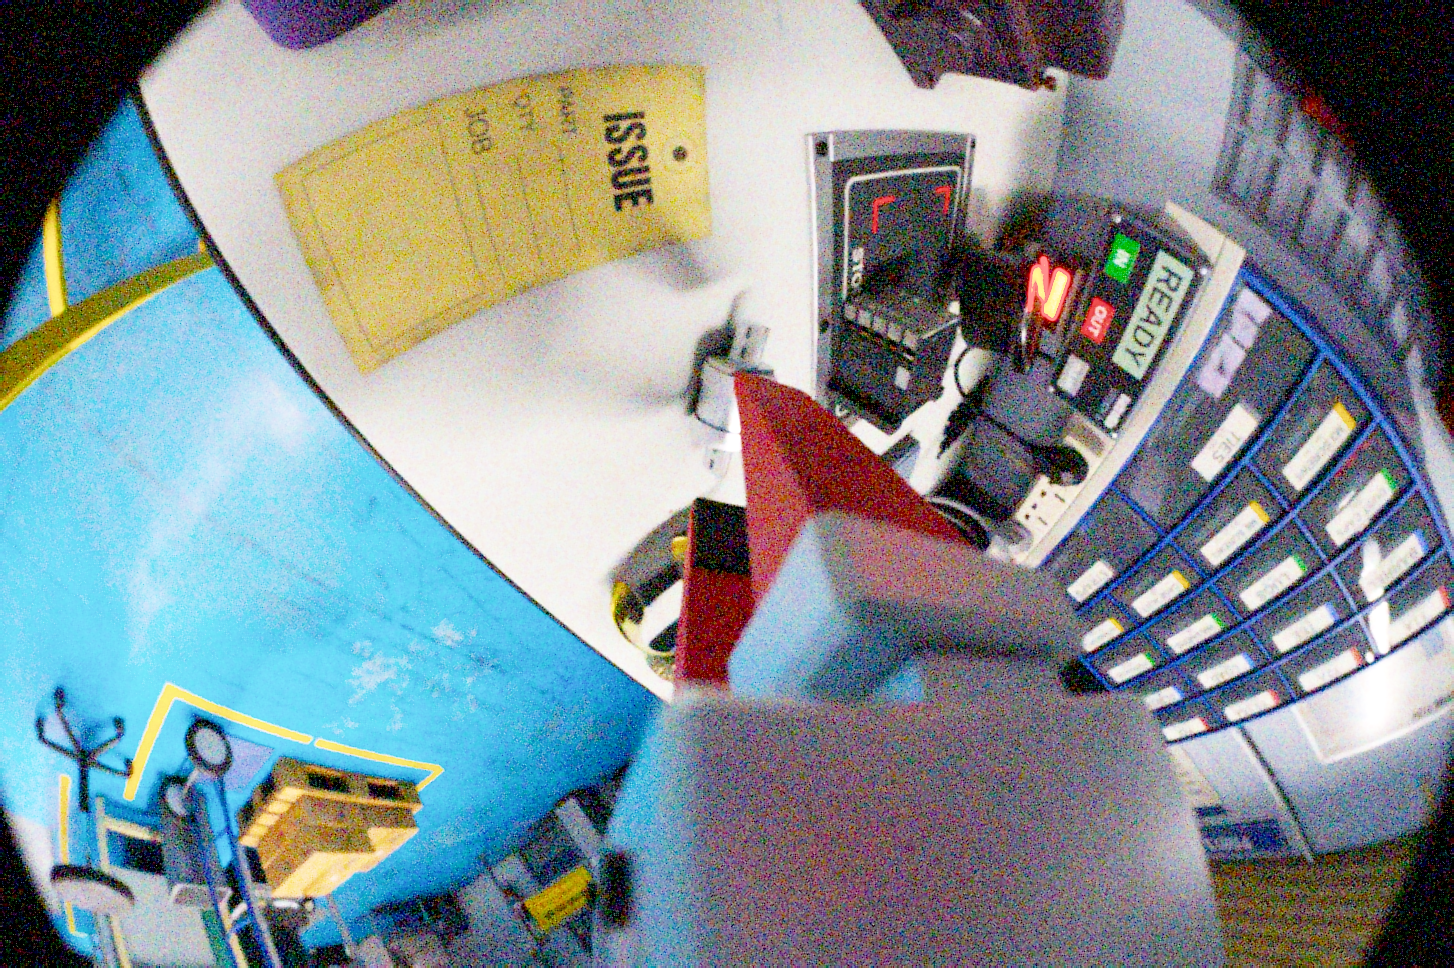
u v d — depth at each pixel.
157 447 0.314
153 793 0.423
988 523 0.384
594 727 2.616
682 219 0.106
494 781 2.181
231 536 0.557
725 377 0.142
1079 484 0.275
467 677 1.482
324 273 0.054
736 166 0.102
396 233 0.061
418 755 1.535
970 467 0.621
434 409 0.100
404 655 1.185
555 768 2.651
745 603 0.120
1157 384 0.185
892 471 0.071
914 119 0.115
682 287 0.127
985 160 0.158
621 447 0.160
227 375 0.396
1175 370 0.166
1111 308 0.164
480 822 2.435
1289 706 0.142
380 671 1.139
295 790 0.902
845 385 0.214
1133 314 0.155
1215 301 0.109
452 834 2.266
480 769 1.984
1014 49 0.053
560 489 0.153
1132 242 0.123
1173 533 0.235
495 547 0.148
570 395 0.129
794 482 0.052
